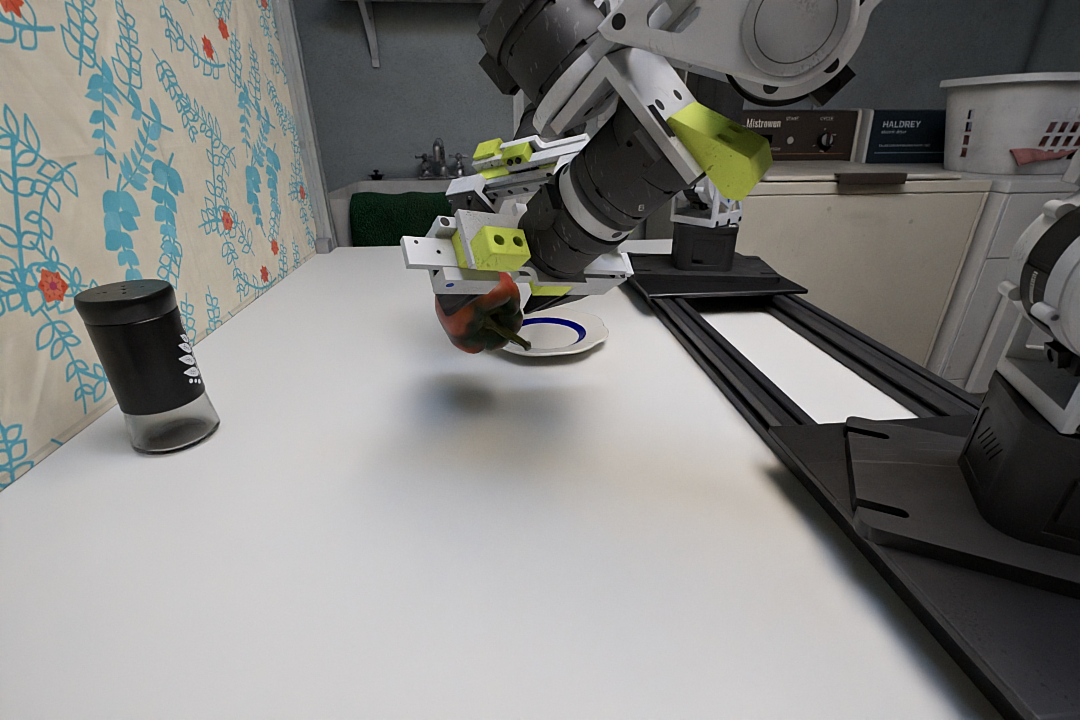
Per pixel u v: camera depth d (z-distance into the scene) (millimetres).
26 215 407
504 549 323
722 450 420
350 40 1695
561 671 251
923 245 1319
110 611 283
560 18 253
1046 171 1370
